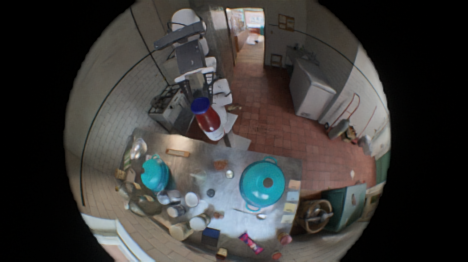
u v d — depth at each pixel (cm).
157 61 103.4
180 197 51.8
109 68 35.3
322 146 137.1
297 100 159.2
